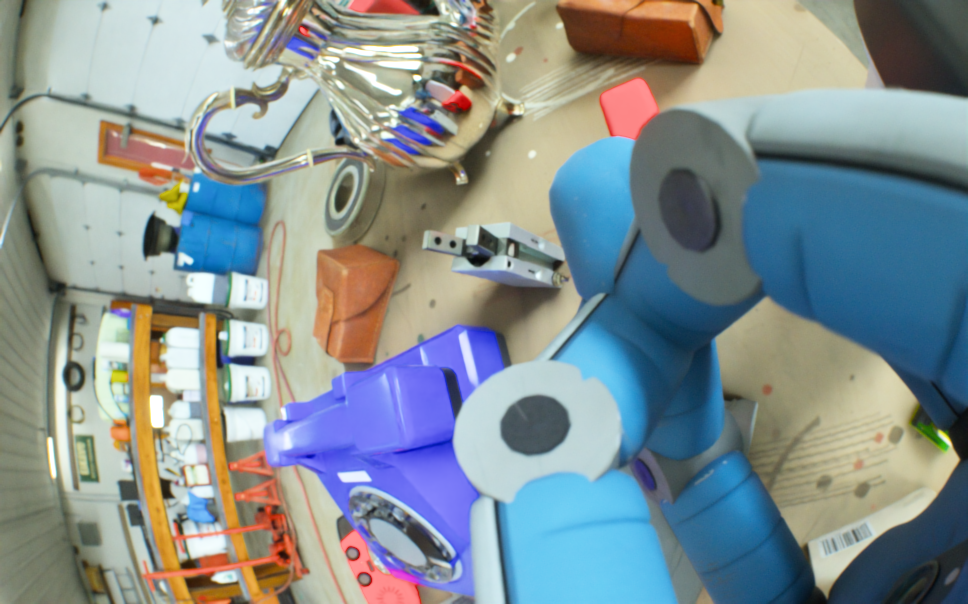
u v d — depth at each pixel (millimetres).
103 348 1480
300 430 191
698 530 57
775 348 162
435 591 282
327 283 328
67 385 2800
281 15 133
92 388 3387
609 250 56
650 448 67
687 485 62
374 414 145
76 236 2373
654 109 164
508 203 278
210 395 2183
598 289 61
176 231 2408
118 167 2169
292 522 2156
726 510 55
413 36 192
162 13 1215
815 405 144
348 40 175
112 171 2161
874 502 110
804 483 140
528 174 270
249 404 2876
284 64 171
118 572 2255
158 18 1223
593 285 61
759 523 52
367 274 320
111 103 1518
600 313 56
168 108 2021
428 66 200
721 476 59
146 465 1502
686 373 58
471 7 209
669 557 96
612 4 180
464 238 204
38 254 1982
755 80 174
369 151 244
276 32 137
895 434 111
